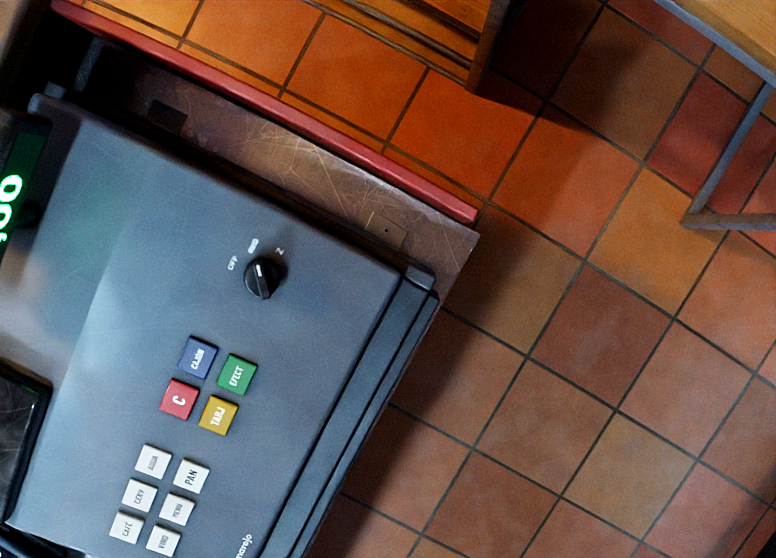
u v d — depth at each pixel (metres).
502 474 1.756
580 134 1.462
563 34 1.379
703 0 0.551
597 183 1.503
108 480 0.625
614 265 1.573
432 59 1.341
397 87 1.416
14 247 0.529
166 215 0.533
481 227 1.535
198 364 0.593
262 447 0.647
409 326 0.641
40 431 0.590
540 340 1.635
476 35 1.007
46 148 0.501
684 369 1.667
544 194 1.511
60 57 0.620
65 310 0.552
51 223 0.524
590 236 1.547
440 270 0.721
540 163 1.485
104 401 0.591
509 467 1.752
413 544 1.821
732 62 1.399
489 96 1.428
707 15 0.569
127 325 0.567
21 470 0.588
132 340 0.573
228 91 0.543
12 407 0.559
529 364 1.655
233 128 0.660
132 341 0.574
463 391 1.676
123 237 0.533
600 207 1.523
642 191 1.510
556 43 1.386
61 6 0.490
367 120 1.441
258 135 0.664
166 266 0.552
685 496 1.791
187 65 0.518
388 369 0.669
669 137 1.465
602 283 1.588
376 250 0.614
